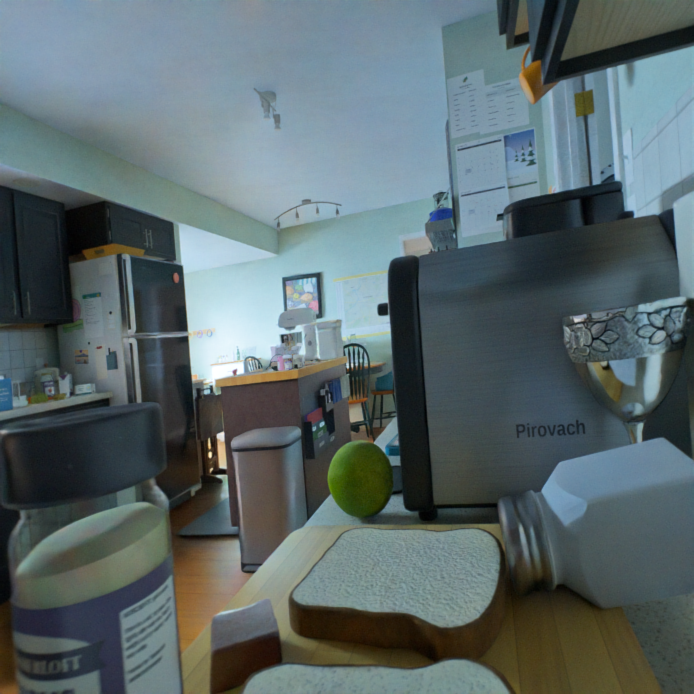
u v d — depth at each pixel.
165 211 4.552
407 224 6.598
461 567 0.257
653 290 0.358
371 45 2.908
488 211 2.718
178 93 3.153
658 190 1.135
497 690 0.169
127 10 2.358
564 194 1.032
